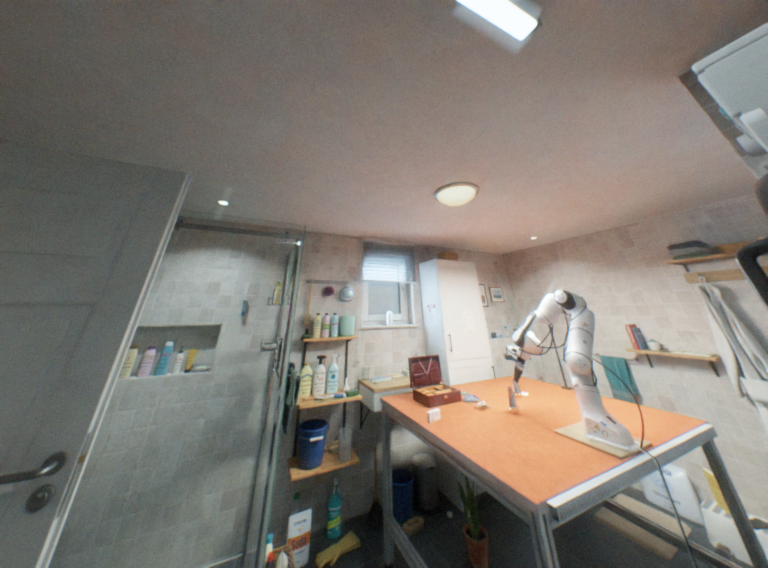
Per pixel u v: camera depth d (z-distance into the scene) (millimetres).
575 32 766
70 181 1004
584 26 750
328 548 1589
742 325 1759
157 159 1374
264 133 1183
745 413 1745
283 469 1812
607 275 2573
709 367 1912
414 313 2750
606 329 2507
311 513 1785
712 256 1847
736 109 373
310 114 1072
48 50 802
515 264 3536
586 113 1083
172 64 851
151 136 1195
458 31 759
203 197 1830
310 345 2198
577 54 832
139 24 732
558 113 1081
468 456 1103
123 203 1045
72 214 967
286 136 1205
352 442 2052
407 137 1221
